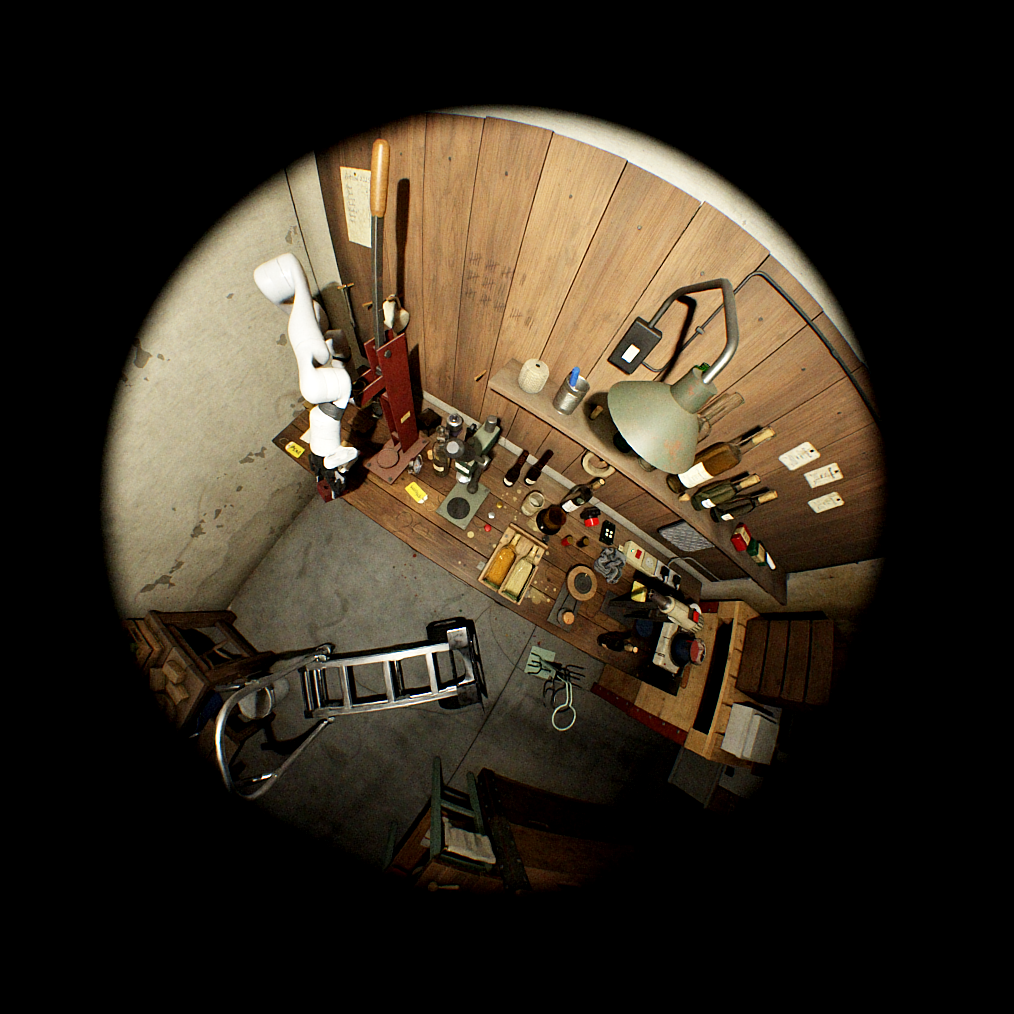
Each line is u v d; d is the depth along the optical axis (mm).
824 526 440
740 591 953
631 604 781
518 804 961
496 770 1205
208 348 541
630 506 905
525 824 811
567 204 295
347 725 1133
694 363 412
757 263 217
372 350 528
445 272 516
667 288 335
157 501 584
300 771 935
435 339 729
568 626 842
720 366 199
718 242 230
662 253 292
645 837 1026
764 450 442
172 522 676
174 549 718
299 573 1391
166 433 535
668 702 968
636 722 1479
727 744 625
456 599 1575
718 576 916
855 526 367
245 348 669
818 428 322
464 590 1608
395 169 316
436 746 1202
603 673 1532
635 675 827
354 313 780
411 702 1076
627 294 382
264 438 982
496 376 608
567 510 963
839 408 268
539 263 412
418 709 1270
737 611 928
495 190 315
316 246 596
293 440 865
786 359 290
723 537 601
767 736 564
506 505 973
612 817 1042
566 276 411
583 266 379
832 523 417
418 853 667
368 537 1588
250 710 875
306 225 526
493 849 646
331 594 1400
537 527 969
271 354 786
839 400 260
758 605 943
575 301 446
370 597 1455
